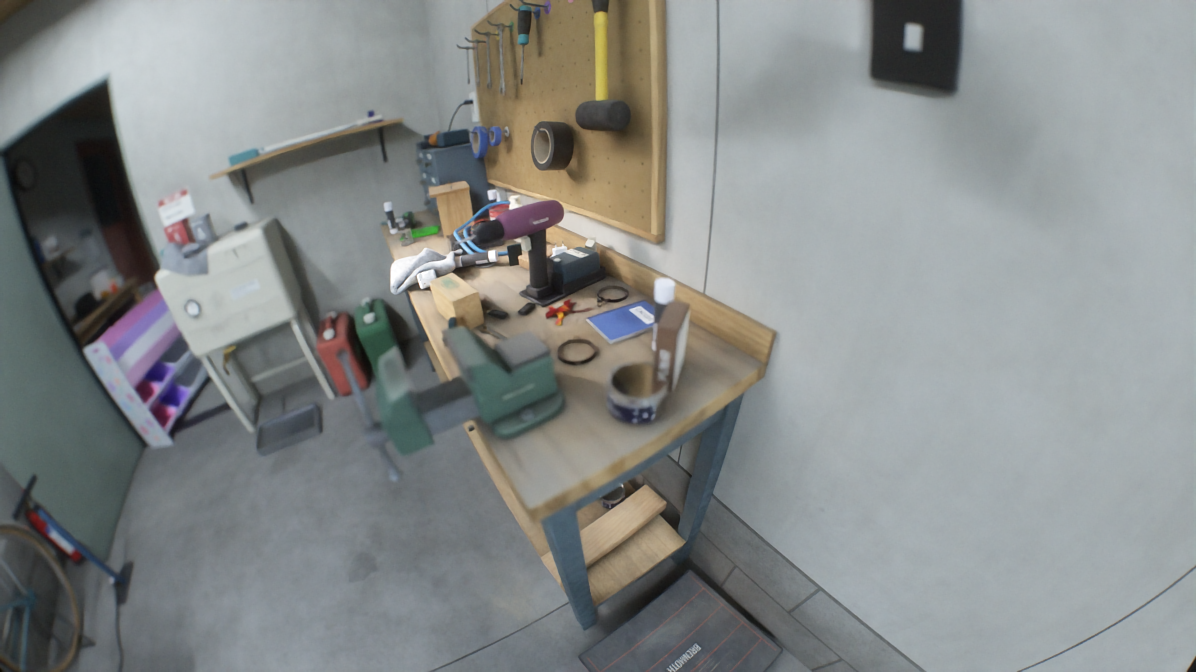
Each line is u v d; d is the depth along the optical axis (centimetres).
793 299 51.0
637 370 50.7
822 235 43.5
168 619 58.8
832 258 43.4
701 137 53.7
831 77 33.3
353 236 177.0
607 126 57.4
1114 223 12.6
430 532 115.6
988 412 29.2
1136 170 8.9
